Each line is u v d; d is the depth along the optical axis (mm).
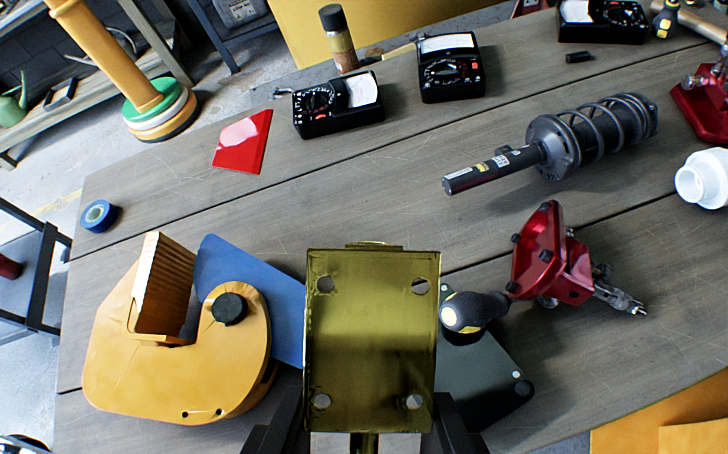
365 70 632
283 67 2103
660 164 416
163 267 404
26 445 969
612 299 331
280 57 2168
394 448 333
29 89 2394
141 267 386
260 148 584
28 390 1374
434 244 432
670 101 458
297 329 373
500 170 401
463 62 540
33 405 1331
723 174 331
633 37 515
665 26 497
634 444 857
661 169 412
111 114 2317
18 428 1290
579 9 554
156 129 1929
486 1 1197
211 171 588
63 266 1692
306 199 512
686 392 882
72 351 471
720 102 384
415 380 94
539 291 312
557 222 334
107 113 2339
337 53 1020
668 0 470
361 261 92
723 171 328
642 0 581
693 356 308
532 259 359
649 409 889
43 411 1308
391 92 587
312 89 587
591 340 341
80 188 1979
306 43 1359
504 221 427
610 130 404
